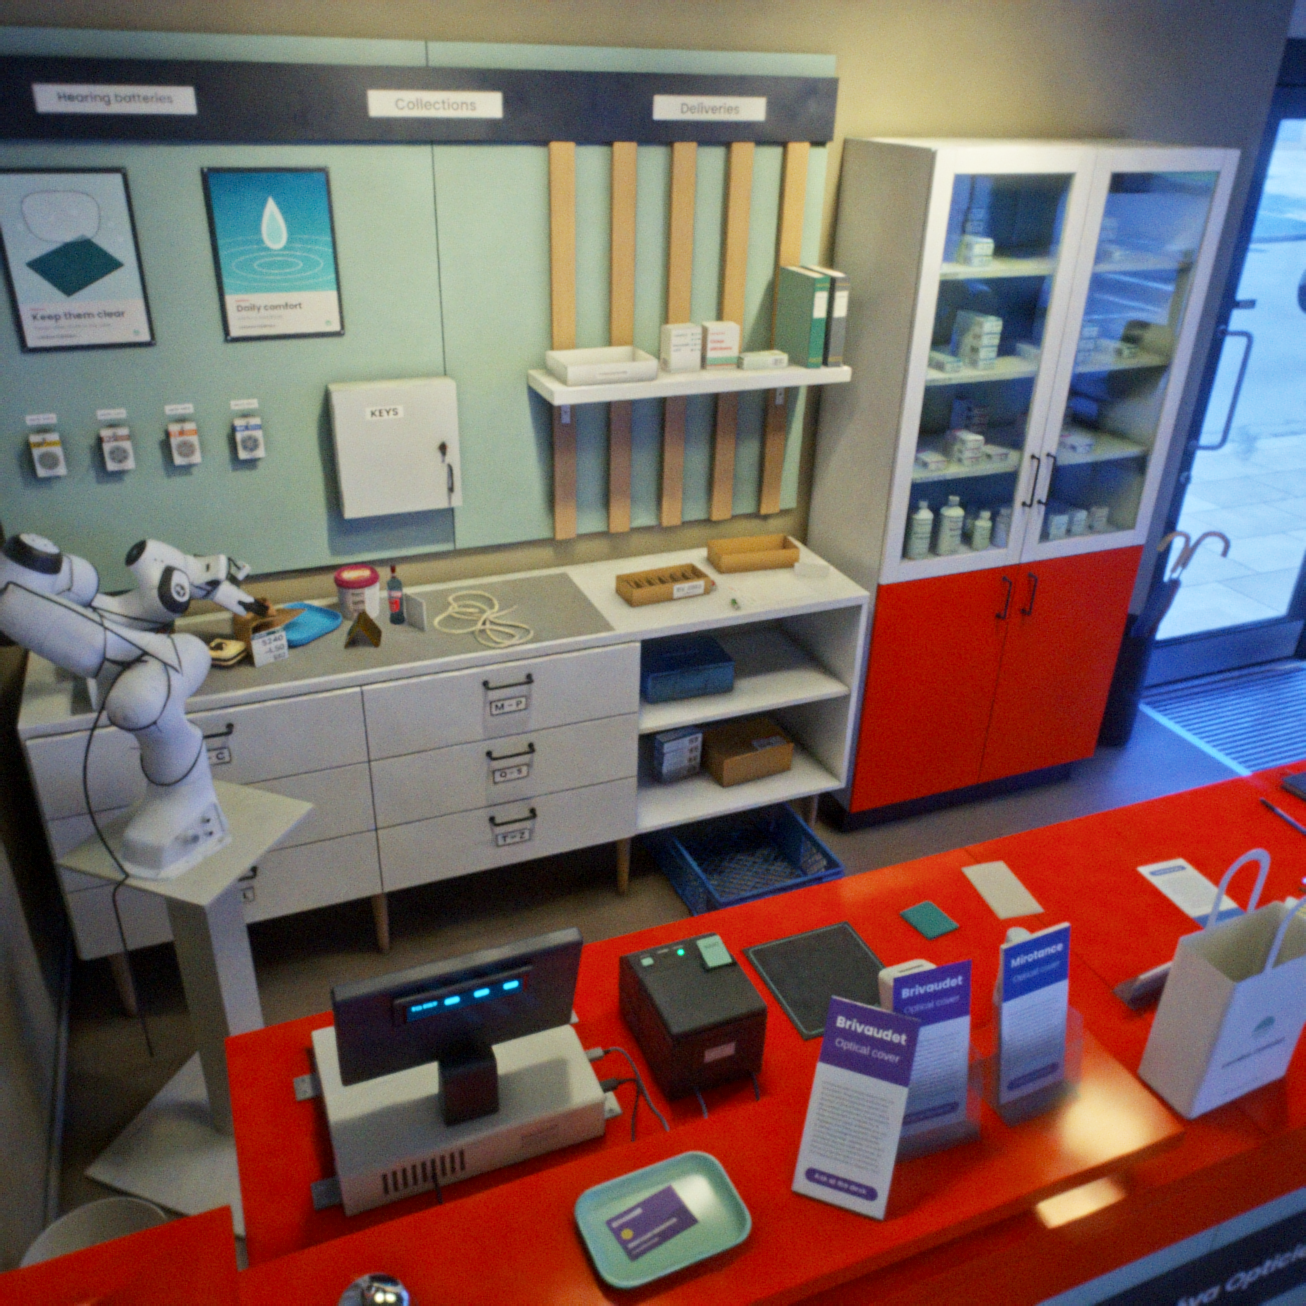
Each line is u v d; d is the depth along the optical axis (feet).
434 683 8.857
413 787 9.202
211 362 8.614
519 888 11.016
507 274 9.172
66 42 7.428
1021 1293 4.763
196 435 8.706
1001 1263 4.576
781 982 5.815
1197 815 7.252
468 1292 3.687
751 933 6.154
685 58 8.964
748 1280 3.747
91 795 8.185
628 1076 5.261
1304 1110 5.183
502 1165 4.791
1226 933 5.140
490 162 8.749
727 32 9.070
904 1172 4.131
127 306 8.209
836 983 5.818
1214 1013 4.858
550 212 9.038
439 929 10.466
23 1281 4.142
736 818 12.137
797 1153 4.192
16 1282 4.138
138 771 8.242
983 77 10.080
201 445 8.849
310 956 10.109
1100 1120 4.360
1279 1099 5.236
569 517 10.254
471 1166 4.720
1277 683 15.154
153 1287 4.134
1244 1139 5.032
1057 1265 4.777
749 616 9.818
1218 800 7.410
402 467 9.274
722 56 9.066
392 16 8.133
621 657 9.423
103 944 8.751
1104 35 10.353
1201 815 7.254
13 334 8.037
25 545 6.672
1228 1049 4.978
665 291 9.746
